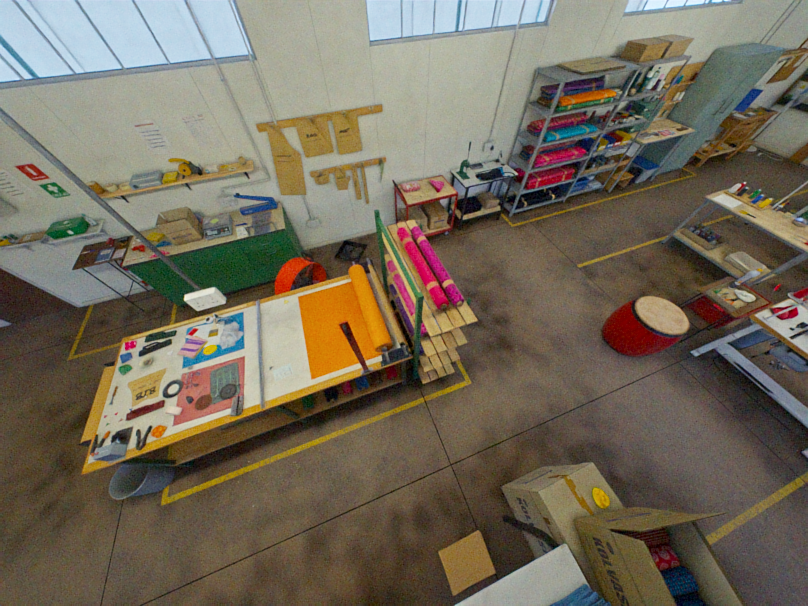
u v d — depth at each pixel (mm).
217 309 3498
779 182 4933
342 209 3805
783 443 2443
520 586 1295
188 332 2254
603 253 3945
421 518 2185
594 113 3916
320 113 2800
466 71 2972
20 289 3144
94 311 3525
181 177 2721
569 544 1486
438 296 1810
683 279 3617
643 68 3501
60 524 2216
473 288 3608
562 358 2982
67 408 2781
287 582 1984
